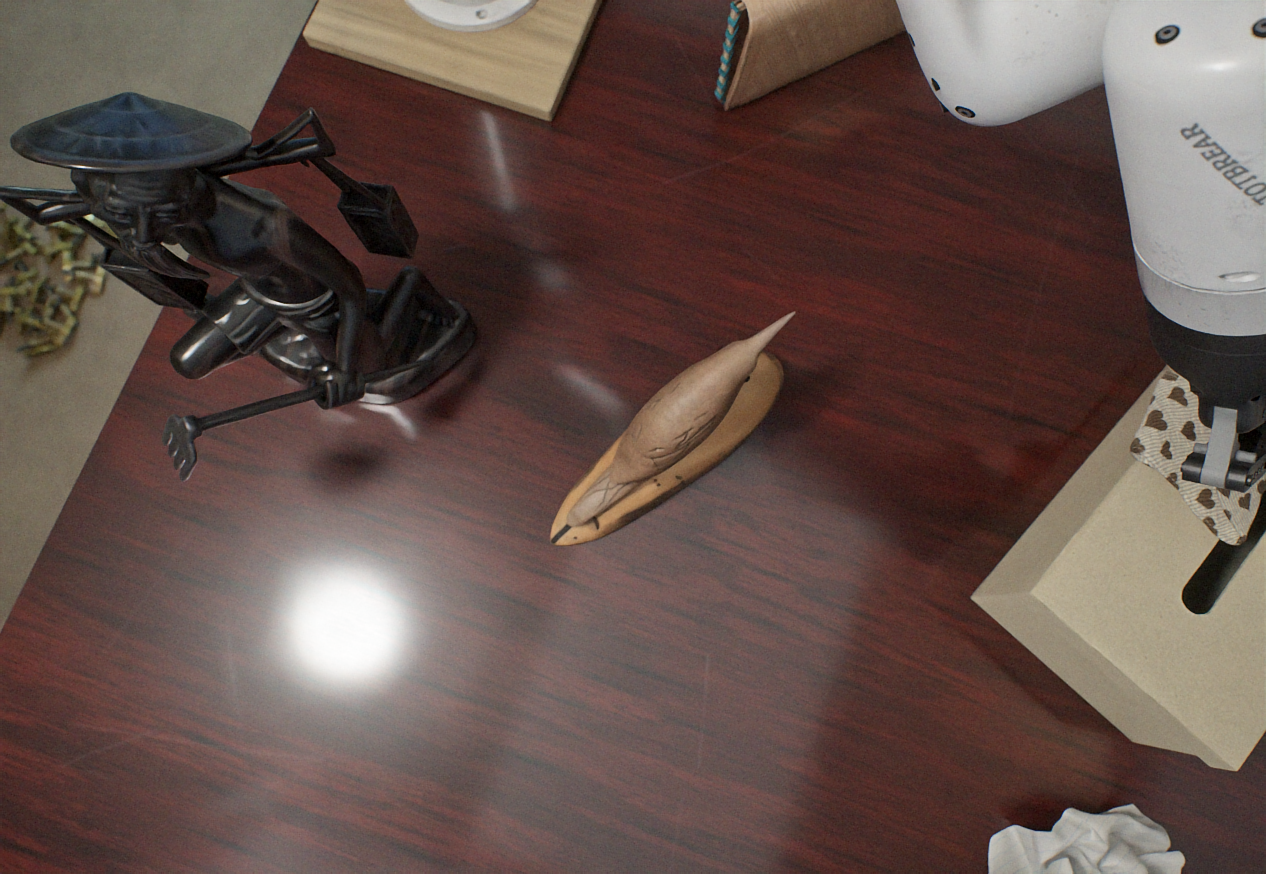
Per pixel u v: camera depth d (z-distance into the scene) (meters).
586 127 0.682
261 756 0.583
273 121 0.686
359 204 0.476
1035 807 0.572
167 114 0.358
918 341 0.642
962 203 0.666
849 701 0.587
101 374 1.597
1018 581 0.542
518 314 0.649
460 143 0.680
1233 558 0.604
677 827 0.571
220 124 0.375
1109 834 0.555
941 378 0.636
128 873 0.568
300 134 0.683
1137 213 0.320
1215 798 0.572
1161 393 0.526
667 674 0.592
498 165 0.676
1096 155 0.674
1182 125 0.265
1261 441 0.427
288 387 0.638
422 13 0.678
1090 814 0.539
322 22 0.686
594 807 0.574
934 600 0.601
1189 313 0.339
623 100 0.687
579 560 0.609
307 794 0.577
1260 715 0.489
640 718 0.586
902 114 0.683
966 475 0.620
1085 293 0.649
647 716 0.586
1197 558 0.510
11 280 1.608
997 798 0.573
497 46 0.680
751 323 0.646
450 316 0.598
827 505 0.616
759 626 0.598
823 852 0.567
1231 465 0.388
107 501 0.621
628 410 0.632
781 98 0.687
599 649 0.596
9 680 0.595
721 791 0.575
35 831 0.574
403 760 0.581
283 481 0.623
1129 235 0.659
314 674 0.594
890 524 0.613
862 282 0.652
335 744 0.584
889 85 0.688
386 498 0.620
